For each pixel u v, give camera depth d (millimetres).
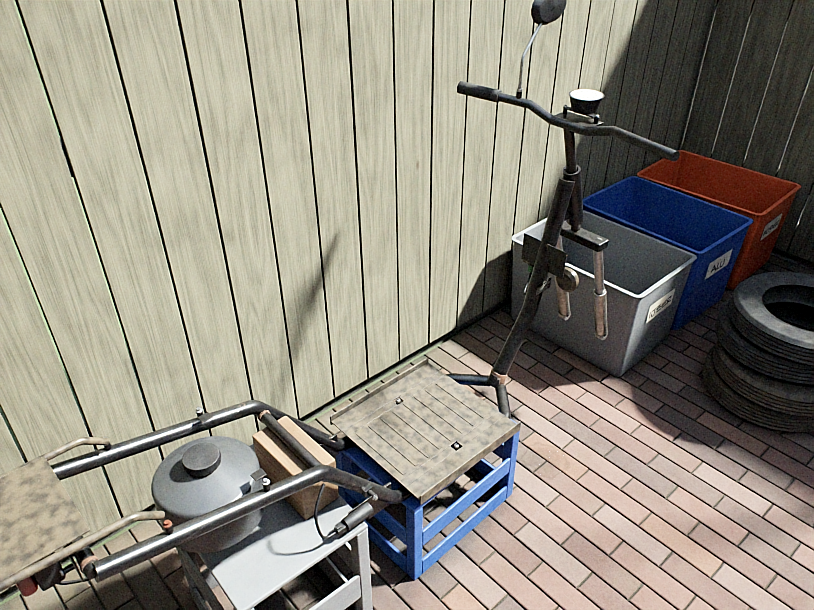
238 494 1267
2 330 1444
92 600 1744
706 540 1871
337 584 1742
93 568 1061
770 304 2331
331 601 1481
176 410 1850
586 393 2342
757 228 2659
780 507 1962
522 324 1876
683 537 1879
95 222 1475
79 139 1380
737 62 2868
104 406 1693
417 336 2452
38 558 1016
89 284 1528
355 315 2176
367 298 2178
